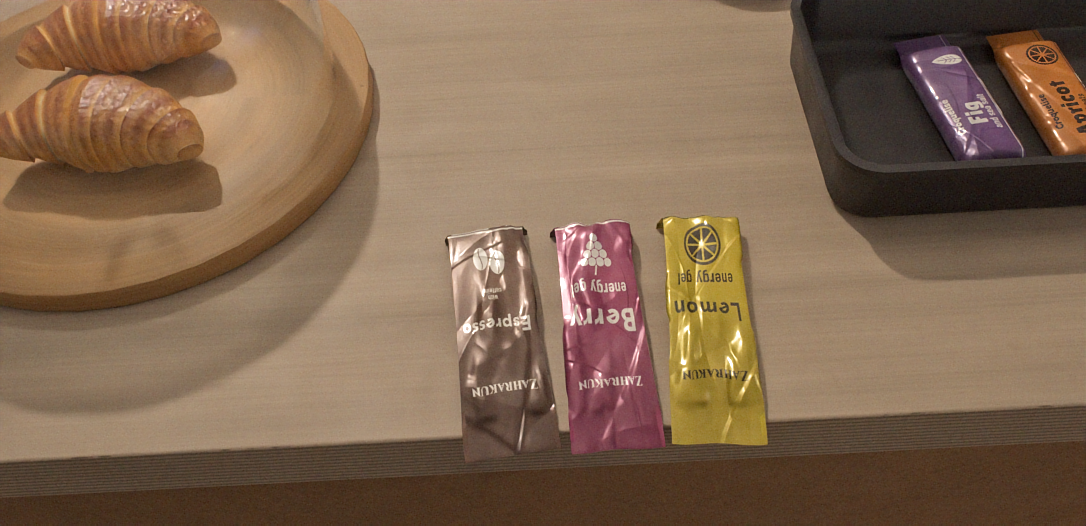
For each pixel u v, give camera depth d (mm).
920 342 450
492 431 427
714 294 460
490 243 484
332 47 576
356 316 472
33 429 441
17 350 468
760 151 530
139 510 625
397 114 561
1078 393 430
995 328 453
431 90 573
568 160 532
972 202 485
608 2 618
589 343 447
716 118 548
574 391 432
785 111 549
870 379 438
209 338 468
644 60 581
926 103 530
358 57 569
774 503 657
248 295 483
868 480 631
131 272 475
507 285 468
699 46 587
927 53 544
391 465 449
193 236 487
